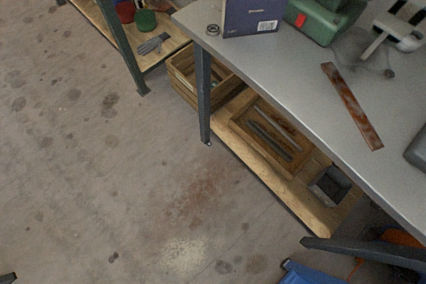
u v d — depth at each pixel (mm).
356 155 393
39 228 1125
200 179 1236
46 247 1092
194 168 1258
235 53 474
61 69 1510
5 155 1272
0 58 1547
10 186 1204
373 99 438
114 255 1087
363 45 494
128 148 1296
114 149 1293
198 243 1117
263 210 1178
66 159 1267
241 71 459
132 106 1397
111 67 1512
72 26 1669
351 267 1072
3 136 1318
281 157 1086
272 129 1139
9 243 1096
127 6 1353
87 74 1491
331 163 1086
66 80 1474
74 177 1229
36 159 1265
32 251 1084
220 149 1299
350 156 392
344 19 441
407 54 486
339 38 500
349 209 1005
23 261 1067
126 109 1389
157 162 1268
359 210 1176
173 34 1359
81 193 1197
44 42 1607
